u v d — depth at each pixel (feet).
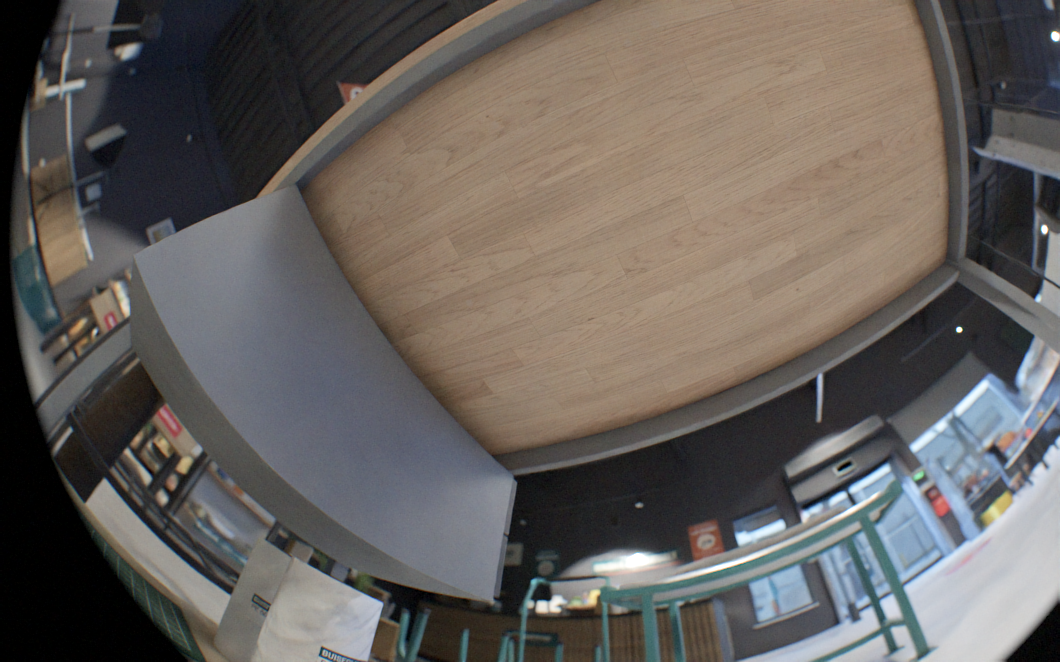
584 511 17.164
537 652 4.845
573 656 4.624
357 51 11.551
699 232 1.429
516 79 1.203
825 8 1.064
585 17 1.122
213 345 0.552
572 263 1.471
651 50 1.170
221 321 0.615
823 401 16.836
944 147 1.259
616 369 1.683
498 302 1.536
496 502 1.524
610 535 14.952
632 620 5.583
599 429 1.859
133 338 0.457
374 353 1.305
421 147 1.281
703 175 1.344
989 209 14.346
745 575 2.862
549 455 1.825
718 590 3.012
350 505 0.761
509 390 1.736
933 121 1.212
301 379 0.866
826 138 1.279
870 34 1.085
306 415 0.812
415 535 0.928
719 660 3.453
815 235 1.442
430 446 1.342
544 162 1.319
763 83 1.206
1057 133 0.995
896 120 1.229
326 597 0.435
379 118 1.168
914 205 1.388
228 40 9.746
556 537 15.764
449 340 1.617
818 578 7.671
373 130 1.243
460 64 1.121
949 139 1.202
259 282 0.831
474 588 0.960
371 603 0.556
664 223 1.414
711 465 17.003
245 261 0.788
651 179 1.349
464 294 1.521
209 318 0.569
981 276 1.177
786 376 1.622
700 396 1.777
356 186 1.327
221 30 9.262
